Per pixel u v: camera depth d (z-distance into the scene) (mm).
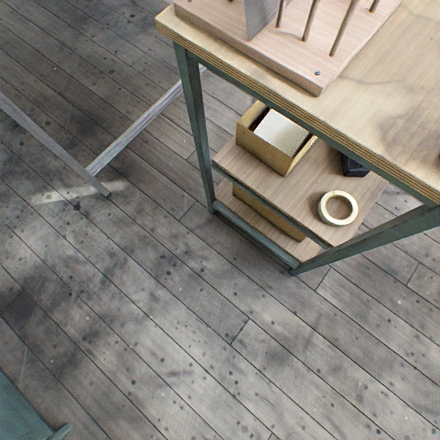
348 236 695
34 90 1451
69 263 1148
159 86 1458
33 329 1065
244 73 344
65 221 1210
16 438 775
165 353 1035
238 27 347
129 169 1293
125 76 1477
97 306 1091
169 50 1536
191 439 947
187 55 421
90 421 965
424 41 358
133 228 1197
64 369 1019
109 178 1277
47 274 1134
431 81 337
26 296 1105
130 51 1537
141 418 967
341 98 329
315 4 294
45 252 1164
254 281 1123
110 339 1052
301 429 955
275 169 751
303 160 768
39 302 1098
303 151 713
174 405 980
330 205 723
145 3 1663
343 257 629
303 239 952
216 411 973
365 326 1062
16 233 1193
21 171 1292
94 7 1655
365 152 314
